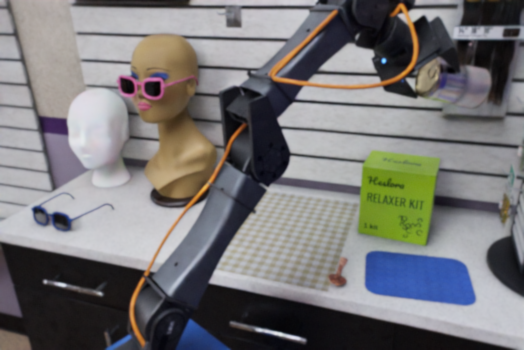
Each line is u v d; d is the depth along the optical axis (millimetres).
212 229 644
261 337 1047
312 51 635
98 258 1099
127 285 1128
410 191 1033
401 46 742
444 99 865
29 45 1492
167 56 1109
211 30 1247
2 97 1593
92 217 1233
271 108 615
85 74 1441
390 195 1055
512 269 958
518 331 824
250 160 633
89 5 1354
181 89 1150
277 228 1154
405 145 1195
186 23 1264
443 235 1110
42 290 1246
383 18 688
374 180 1057
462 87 847
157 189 1266
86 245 1110
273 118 623
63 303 1238
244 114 624
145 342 627
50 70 1504
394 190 1047
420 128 1165
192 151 1246
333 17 642
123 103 1362
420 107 1156
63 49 1455
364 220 1107
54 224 1178
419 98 1138
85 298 1200
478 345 868
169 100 1129
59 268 1187
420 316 866
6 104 1614
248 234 1132
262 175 644
